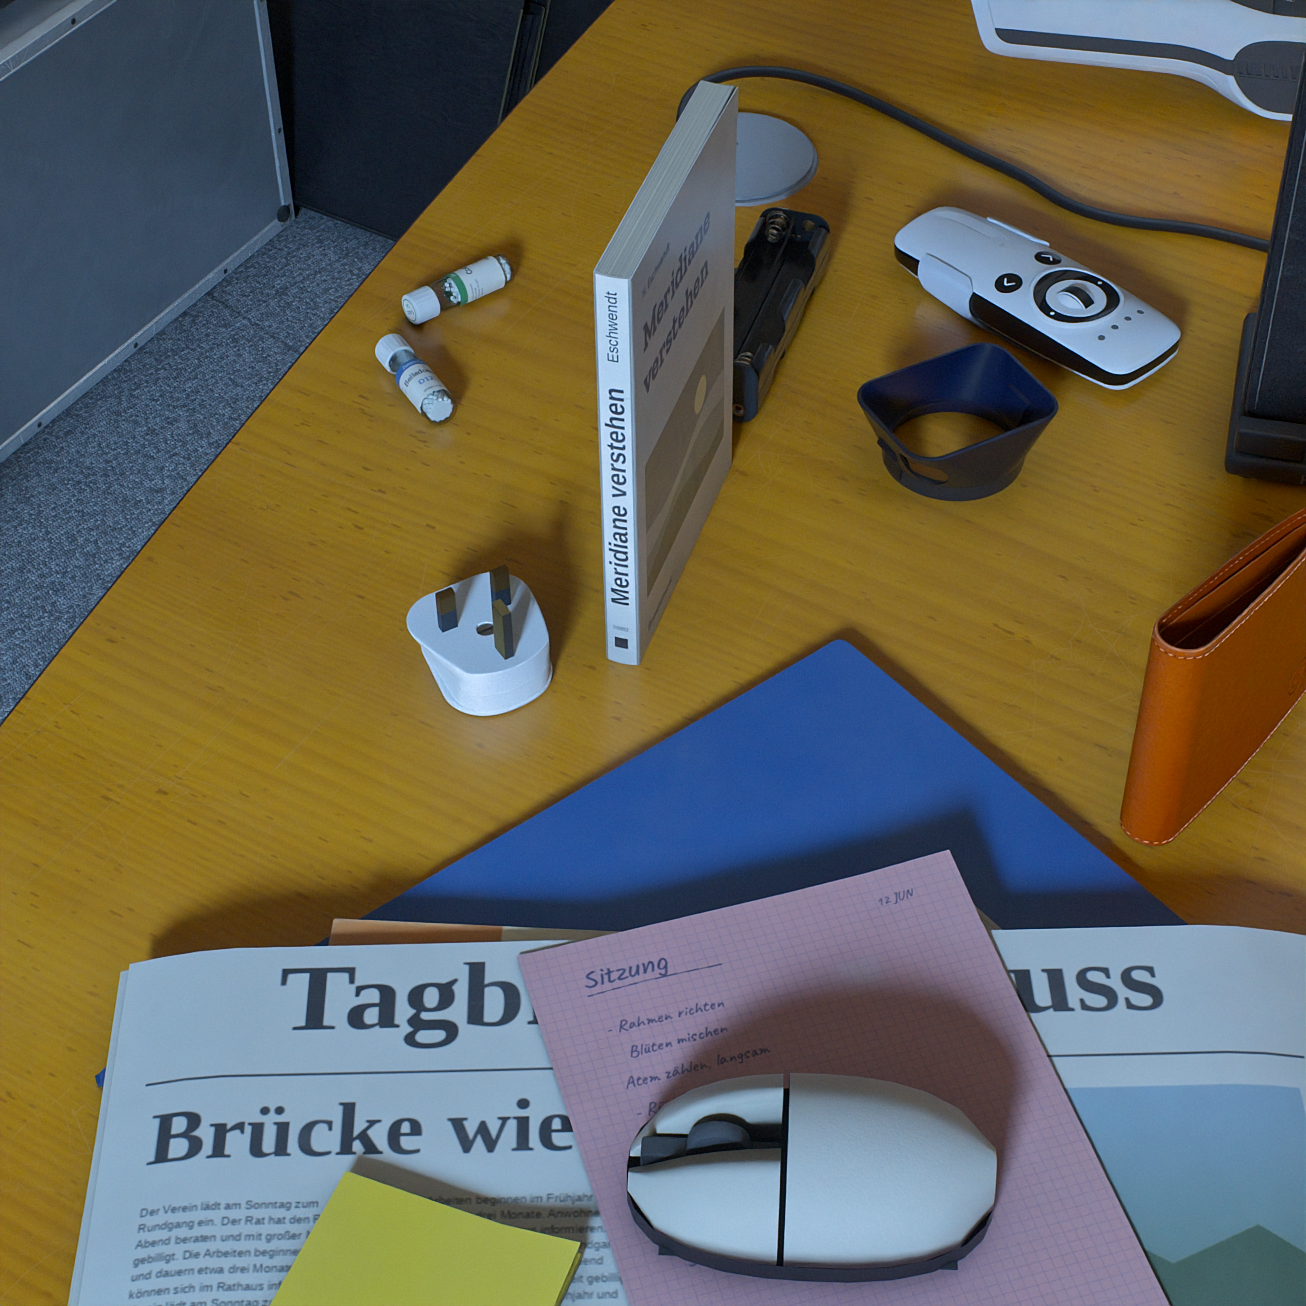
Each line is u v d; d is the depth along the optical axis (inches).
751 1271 29.28
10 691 78.48
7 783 36.28
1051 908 34.17
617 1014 32.16
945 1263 29.37
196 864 35.18
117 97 84.01
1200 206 45.77
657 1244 29.64
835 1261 29.01
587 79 48.89
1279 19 45.98
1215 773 35.26
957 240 43.79
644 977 32.57
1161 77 48.72
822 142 47.31
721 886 34.48
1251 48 46.20
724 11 50.55
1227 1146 30.79
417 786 36.15
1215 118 47.73
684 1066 31.60
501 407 42.02
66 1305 30.38
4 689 78.54
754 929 33.10
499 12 89.22
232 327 91.10
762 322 42.54
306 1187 30.47
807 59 49.30
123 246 87.15
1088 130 47.50
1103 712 37.02
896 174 46.57
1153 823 34.85
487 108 90.36
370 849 35.34
